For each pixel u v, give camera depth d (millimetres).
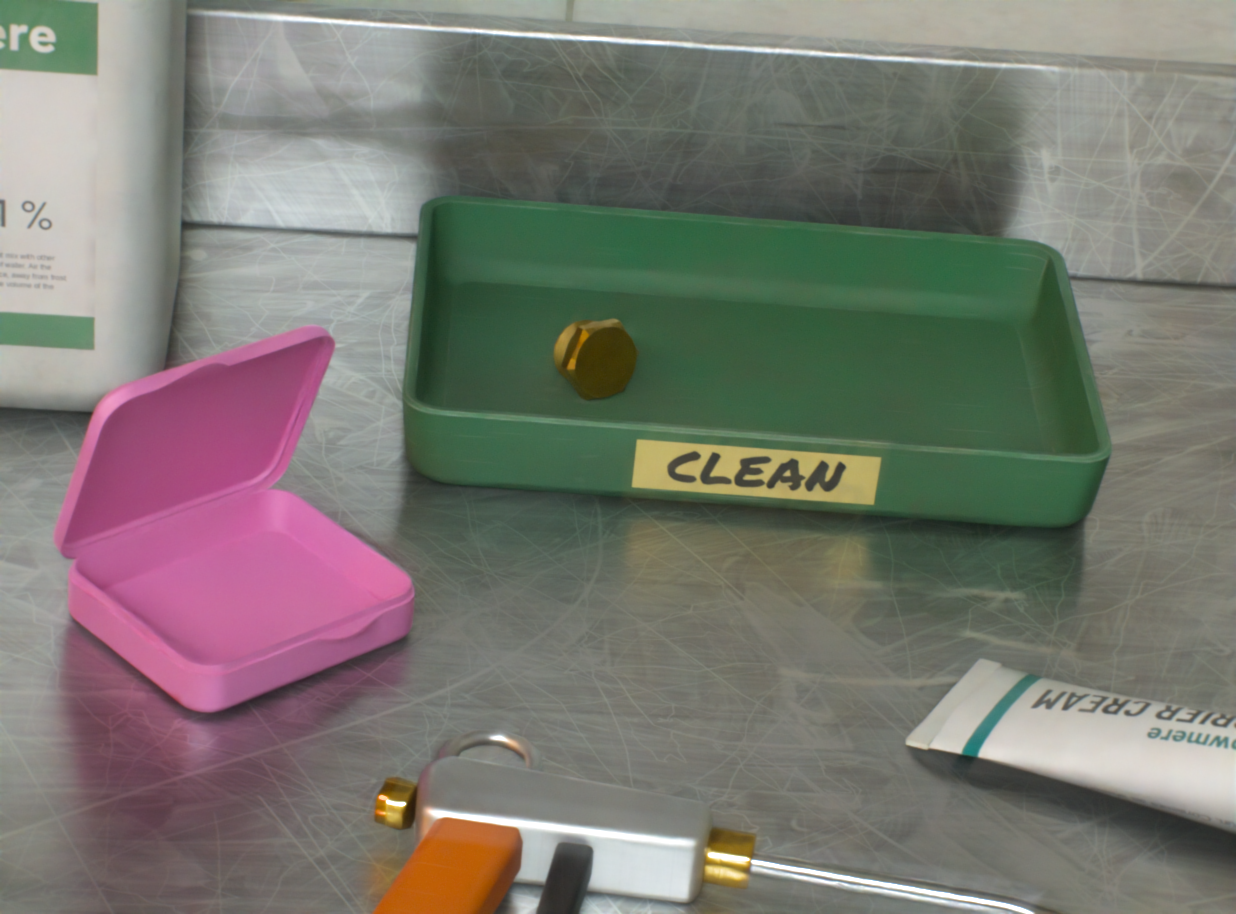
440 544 1035
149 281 1057
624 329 1108
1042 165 1201
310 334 972
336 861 896
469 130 1185
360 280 1176
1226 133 1197
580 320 1157
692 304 1174
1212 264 1224
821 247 1178
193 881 884
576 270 1179
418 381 1071
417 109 1180
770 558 1044
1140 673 1007
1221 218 1214
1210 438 1133
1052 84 1185
